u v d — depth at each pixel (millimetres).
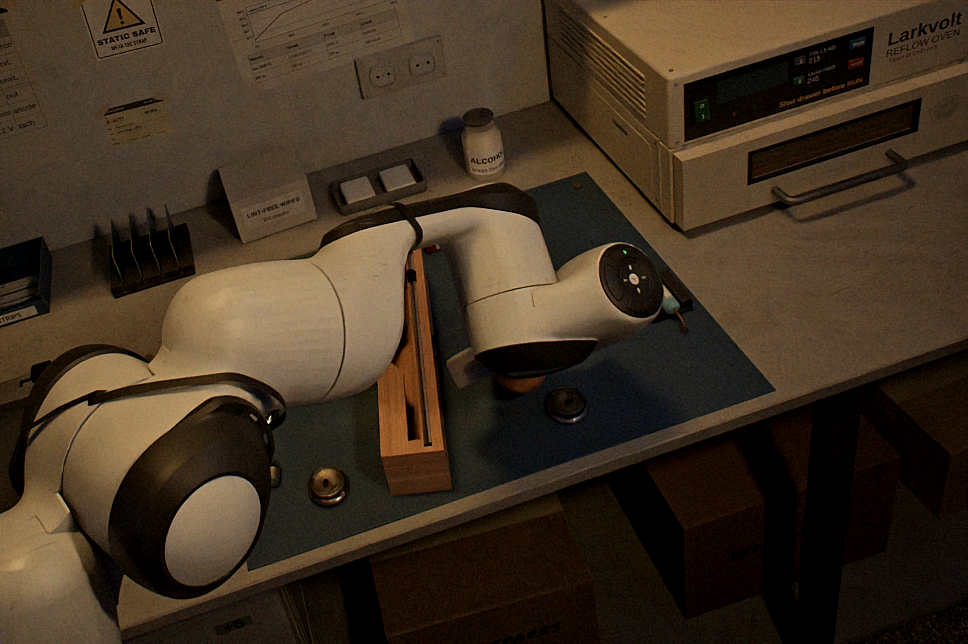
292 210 1516
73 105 1497
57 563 578
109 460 584
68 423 626
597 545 1741
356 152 1658
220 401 600
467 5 1573
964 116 1335
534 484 1047
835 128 1288
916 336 1113
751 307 1200
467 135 1511
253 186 1508
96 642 588
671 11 1364
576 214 1417
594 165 1512
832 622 1397
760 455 1552
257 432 612
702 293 1236
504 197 886
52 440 630
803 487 1492
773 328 1165
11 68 1445
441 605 1485
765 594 1608
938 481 1622
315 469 1120
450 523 1042
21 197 1552
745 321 1183
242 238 1514
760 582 1591
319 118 1610
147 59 1490
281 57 1538
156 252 1478
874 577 1596
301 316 665
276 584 1023
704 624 1586
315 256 752
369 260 745
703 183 1282
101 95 1500
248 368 638
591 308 830
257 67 1536
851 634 1528
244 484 576
